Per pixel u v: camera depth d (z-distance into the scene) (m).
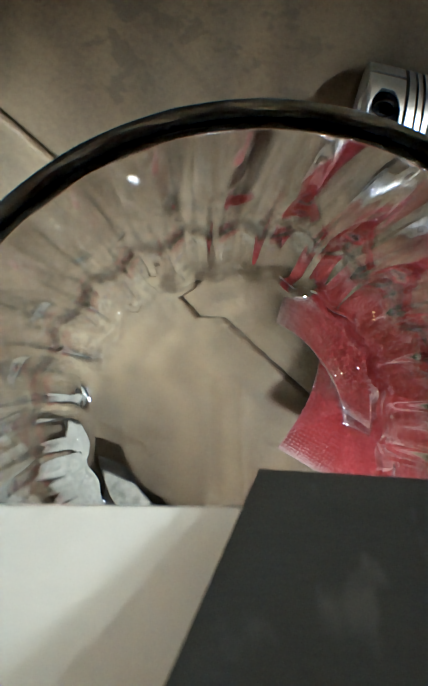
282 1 0.364
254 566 0.053
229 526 0.060
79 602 0.053
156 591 0.054
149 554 0.057
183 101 0.394
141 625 0.051
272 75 0.384
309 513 0.058
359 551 0.054
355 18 0.365
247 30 0.373
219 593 0.050
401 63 0.375
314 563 0.053
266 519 0.057
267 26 0.371
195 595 0.054
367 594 0.050
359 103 0.375
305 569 0.052
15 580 0.055
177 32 0.376
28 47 0.385
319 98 0.388
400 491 0.061
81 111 0.401
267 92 0.388
